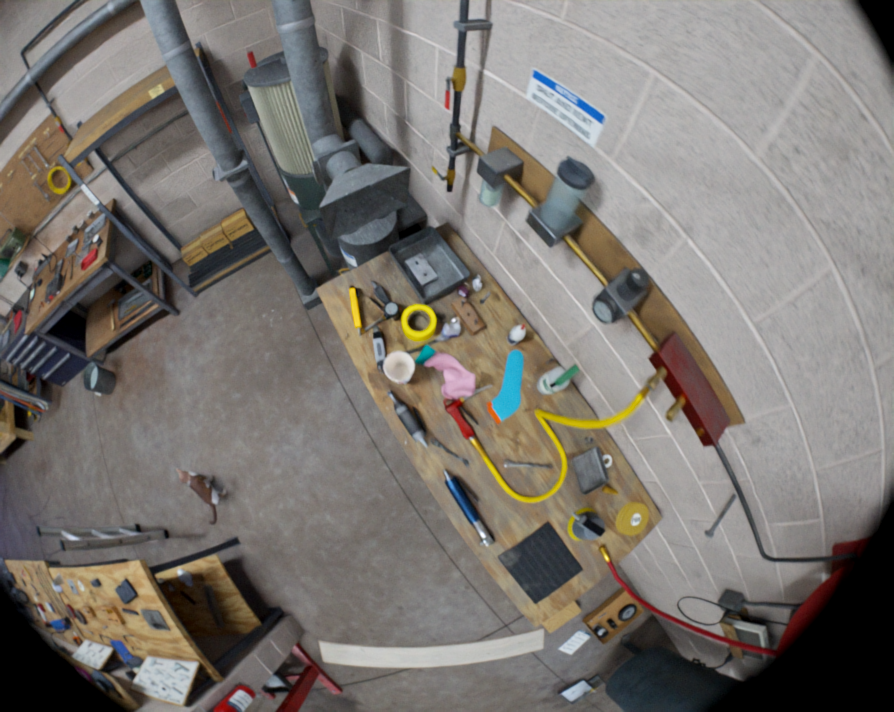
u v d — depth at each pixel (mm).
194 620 757
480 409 964
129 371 1802
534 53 517
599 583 1154
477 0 536
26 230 1001
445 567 1313
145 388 1752
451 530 1430
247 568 1227
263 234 1422
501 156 728
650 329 584
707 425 415
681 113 331
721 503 451
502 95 674
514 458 883
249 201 1216
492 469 856
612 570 635
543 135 635
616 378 779
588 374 905
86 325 1760
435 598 1207
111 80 970
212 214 2227
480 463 880
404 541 1399
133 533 1029
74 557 780
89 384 1547
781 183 223
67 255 1253
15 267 1026
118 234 1719
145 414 1657
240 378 1845
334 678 818
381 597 1208
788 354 272
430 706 686
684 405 462
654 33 288
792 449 250
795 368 257
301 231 2405
